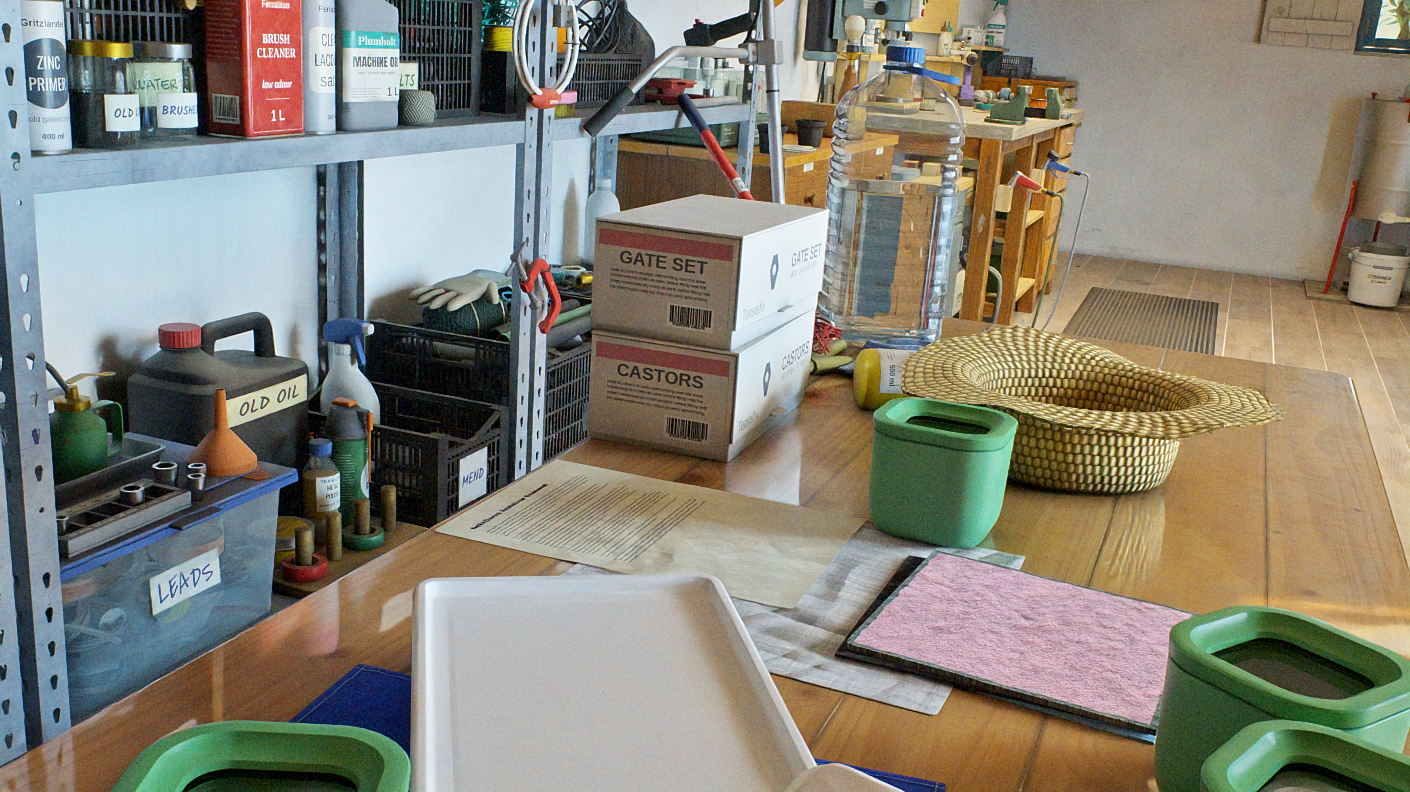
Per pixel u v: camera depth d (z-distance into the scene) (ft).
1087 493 4.080
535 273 6.971
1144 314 20.502
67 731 2.399
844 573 3.335
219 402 5.439
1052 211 19.953
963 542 3.520
